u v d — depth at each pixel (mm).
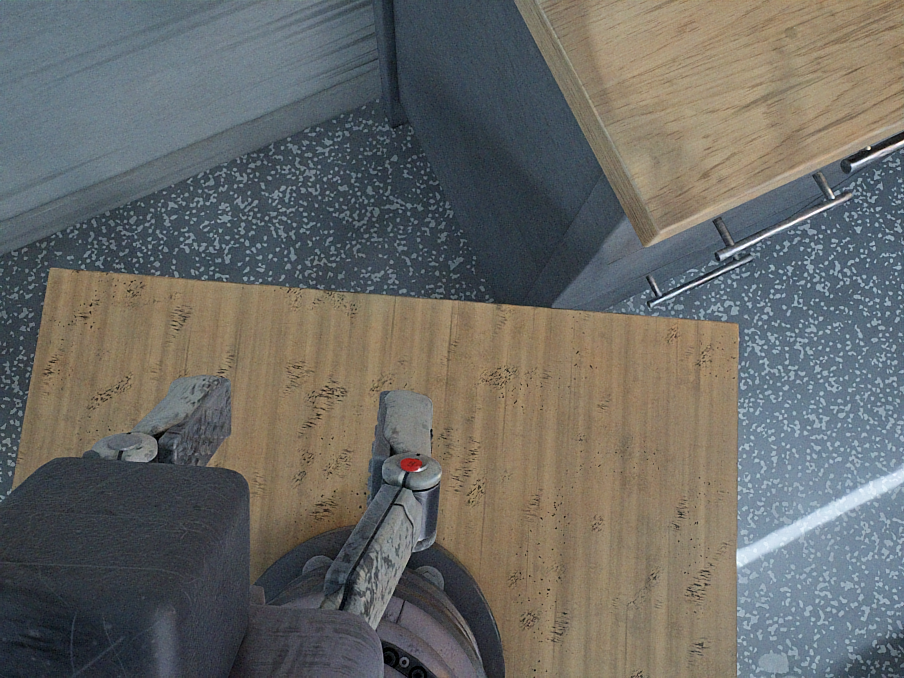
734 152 483
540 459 599
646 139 482
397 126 1430
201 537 69
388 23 1096
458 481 593
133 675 60
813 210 811
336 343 608
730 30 498
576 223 671
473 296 1384
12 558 63
